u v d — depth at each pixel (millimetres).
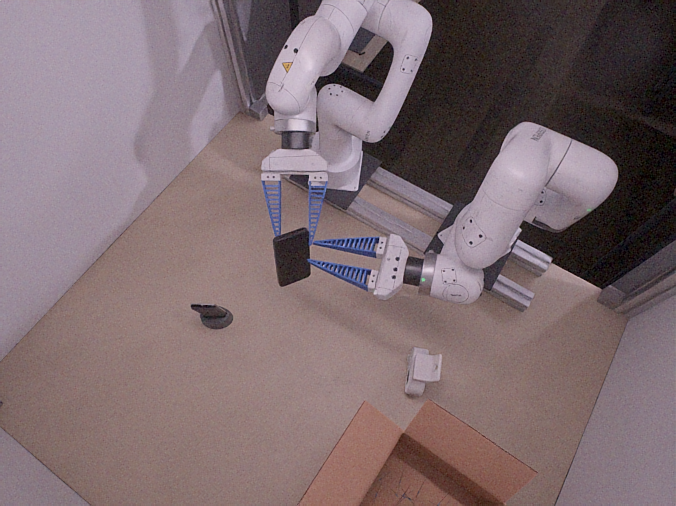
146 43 966
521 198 648
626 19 2626
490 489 805
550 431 1003
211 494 950
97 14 840
